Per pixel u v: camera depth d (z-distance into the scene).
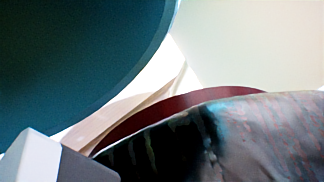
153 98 0.367
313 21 0.232
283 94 0.102
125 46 0.146
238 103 0.097
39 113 0.151
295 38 0.229
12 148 0.077
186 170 0.084
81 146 0.370
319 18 0.233
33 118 0.150
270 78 0.228
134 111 0.371
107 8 0.151
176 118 0.100
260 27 0.236
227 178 0.080
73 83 0.153
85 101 0.149
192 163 0.084
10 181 0.067
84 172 0.074
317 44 0.226
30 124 0.149
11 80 0.156
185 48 0.271
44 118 0.150
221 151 0.084
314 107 0.094
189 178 0.082
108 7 0.151
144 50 0.141
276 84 0.226
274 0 0.239
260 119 0.090
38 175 0.068
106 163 0.095
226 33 0.245
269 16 0.236
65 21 0.160
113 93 0.148
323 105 0.096
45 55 0.159
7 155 0.077
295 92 0.104
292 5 0.237
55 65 0.157
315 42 0.226
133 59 0.144
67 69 0.155
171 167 0.086
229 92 0.128
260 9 0.239
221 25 0.247
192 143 0.088
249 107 0.095
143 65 0.143
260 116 0.091
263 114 0.092
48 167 0.070
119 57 0.147
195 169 0.083
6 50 0.161
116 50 0.148
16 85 0.155
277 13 0.236
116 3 0.148
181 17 0.267
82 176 0.073
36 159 0.070
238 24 0.242
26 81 0.156
